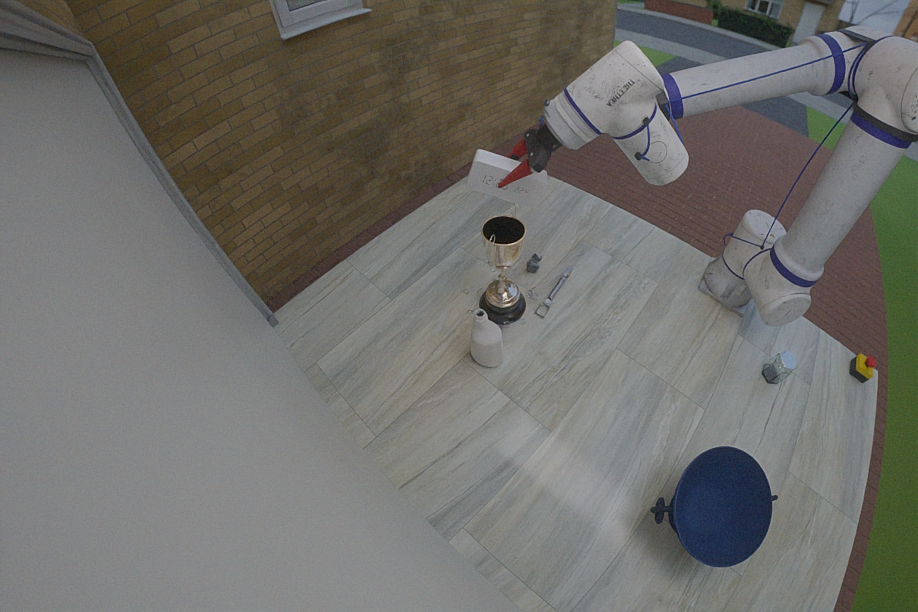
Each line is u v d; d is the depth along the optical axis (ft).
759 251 2.462
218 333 1.250
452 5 6.663
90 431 0.276
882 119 0.977
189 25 3.623
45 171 0.449
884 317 4.980
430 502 2.440
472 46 7.826
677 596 1.665
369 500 1.411
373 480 1.940
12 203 0.305
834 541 1.483
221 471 0.527
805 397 2.316
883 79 0.888
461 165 10.237
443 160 9.580
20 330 0.238
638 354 2.974
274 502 0.623
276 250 7.308
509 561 2.087
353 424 2.917
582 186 9.103
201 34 3.845
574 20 9.822
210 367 0.890
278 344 3.039
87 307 0.422
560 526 2.195
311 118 6.202
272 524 0.537
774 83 1.391
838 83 1.175
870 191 1.243
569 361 3.044
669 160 1.628
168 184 2.222
